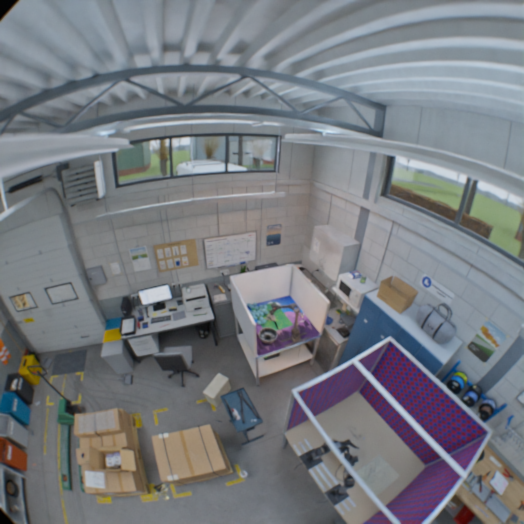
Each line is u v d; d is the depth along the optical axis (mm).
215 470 1583
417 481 1233
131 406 2382
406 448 1710
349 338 2846
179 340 3722
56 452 1156
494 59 425
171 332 3853
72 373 2434
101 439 1526
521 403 1069
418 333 1945
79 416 1559
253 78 1454
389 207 2503
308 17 604
